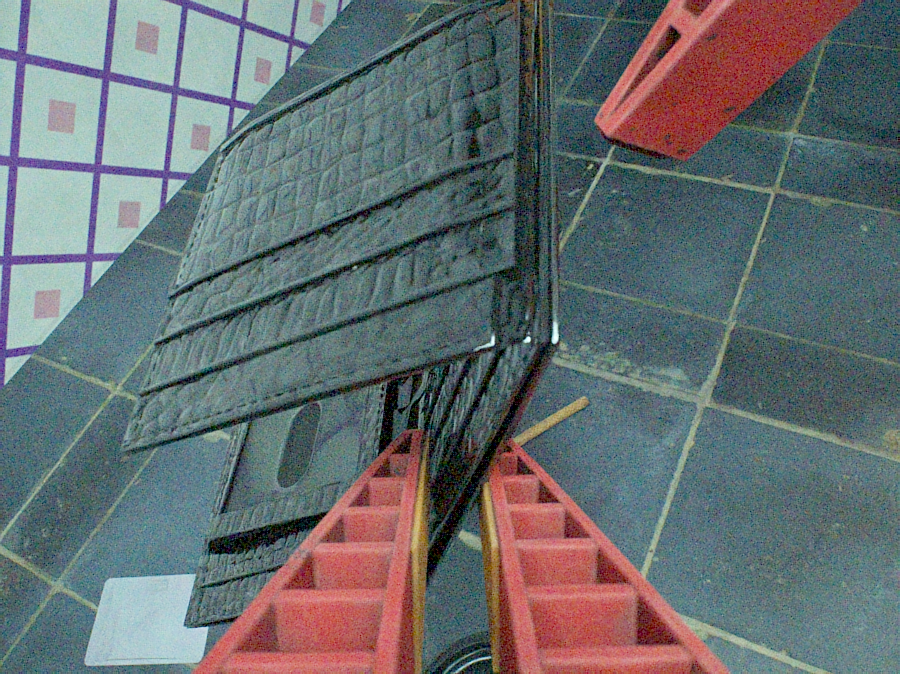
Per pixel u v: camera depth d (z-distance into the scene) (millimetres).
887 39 786
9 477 650
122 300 758
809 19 102
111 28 721
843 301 603
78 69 701
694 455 549
